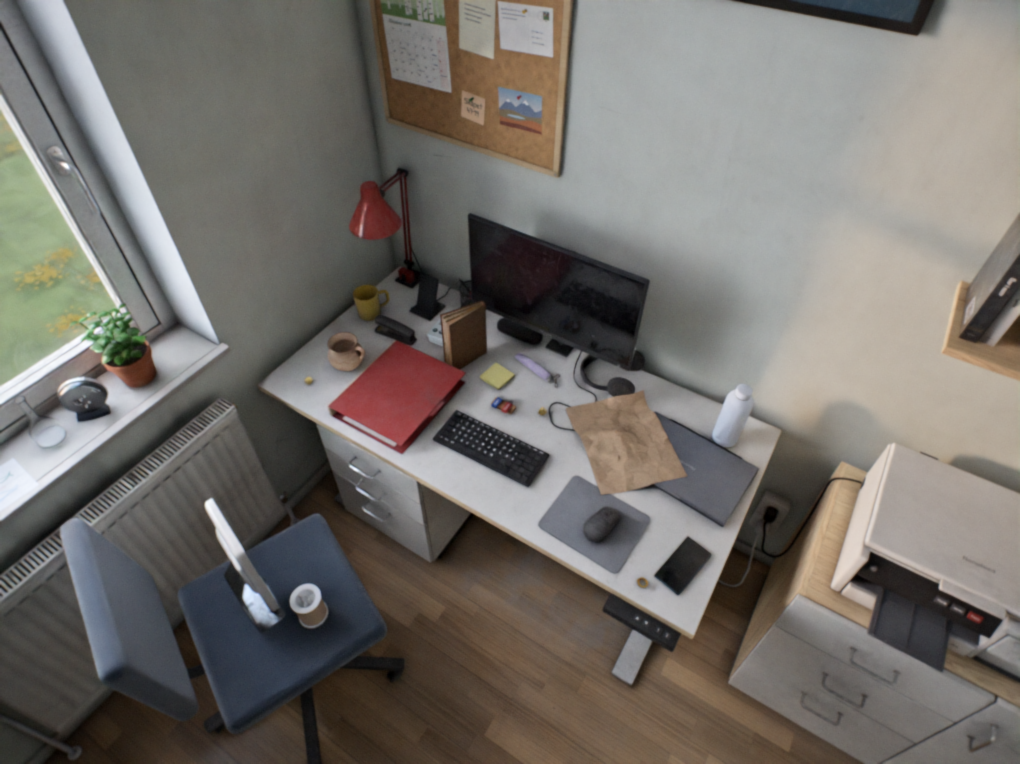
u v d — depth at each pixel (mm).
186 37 1393
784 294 1595
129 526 1680
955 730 1488
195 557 1953
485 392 1930
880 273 1432
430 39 1677
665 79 1421
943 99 1169
